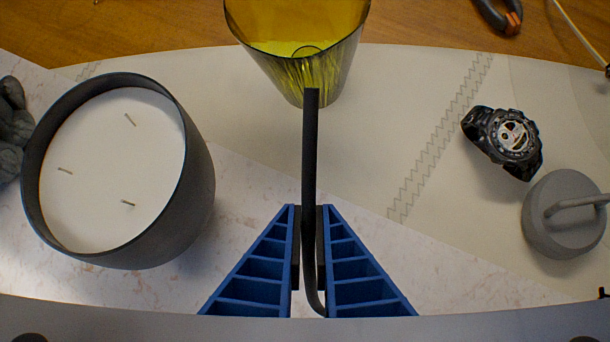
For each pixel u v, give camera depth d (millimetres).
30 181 356
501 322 55
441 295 423
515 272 423
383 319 57
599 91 477
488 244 436
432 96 497
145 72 550
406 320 57
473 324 55
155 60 555
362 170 477
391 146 482
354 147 486
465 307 416
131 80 380
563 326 53
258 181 482
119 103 387
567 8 522
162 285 455
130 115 381
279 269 111
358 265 112
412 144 480
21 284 470
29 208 338
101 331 53
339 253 121
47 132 375
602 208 393
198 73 540
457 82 500
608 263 411
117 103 387
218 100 524
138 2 596
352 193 469
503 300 413
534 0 530
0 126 494
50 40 596
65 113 384
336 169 480
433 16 534
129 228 346
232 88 527
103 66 563
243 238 463
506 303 412
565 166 452
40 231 328
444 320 56
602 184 440
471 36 519
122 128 378
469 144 473
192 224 371
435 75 505
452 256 434
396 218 456
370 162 479
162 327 55
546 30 513
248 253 114
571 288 409
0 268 480
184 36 563
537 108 479
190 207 354
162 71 547
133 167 364
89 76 561
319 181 478
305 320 57
